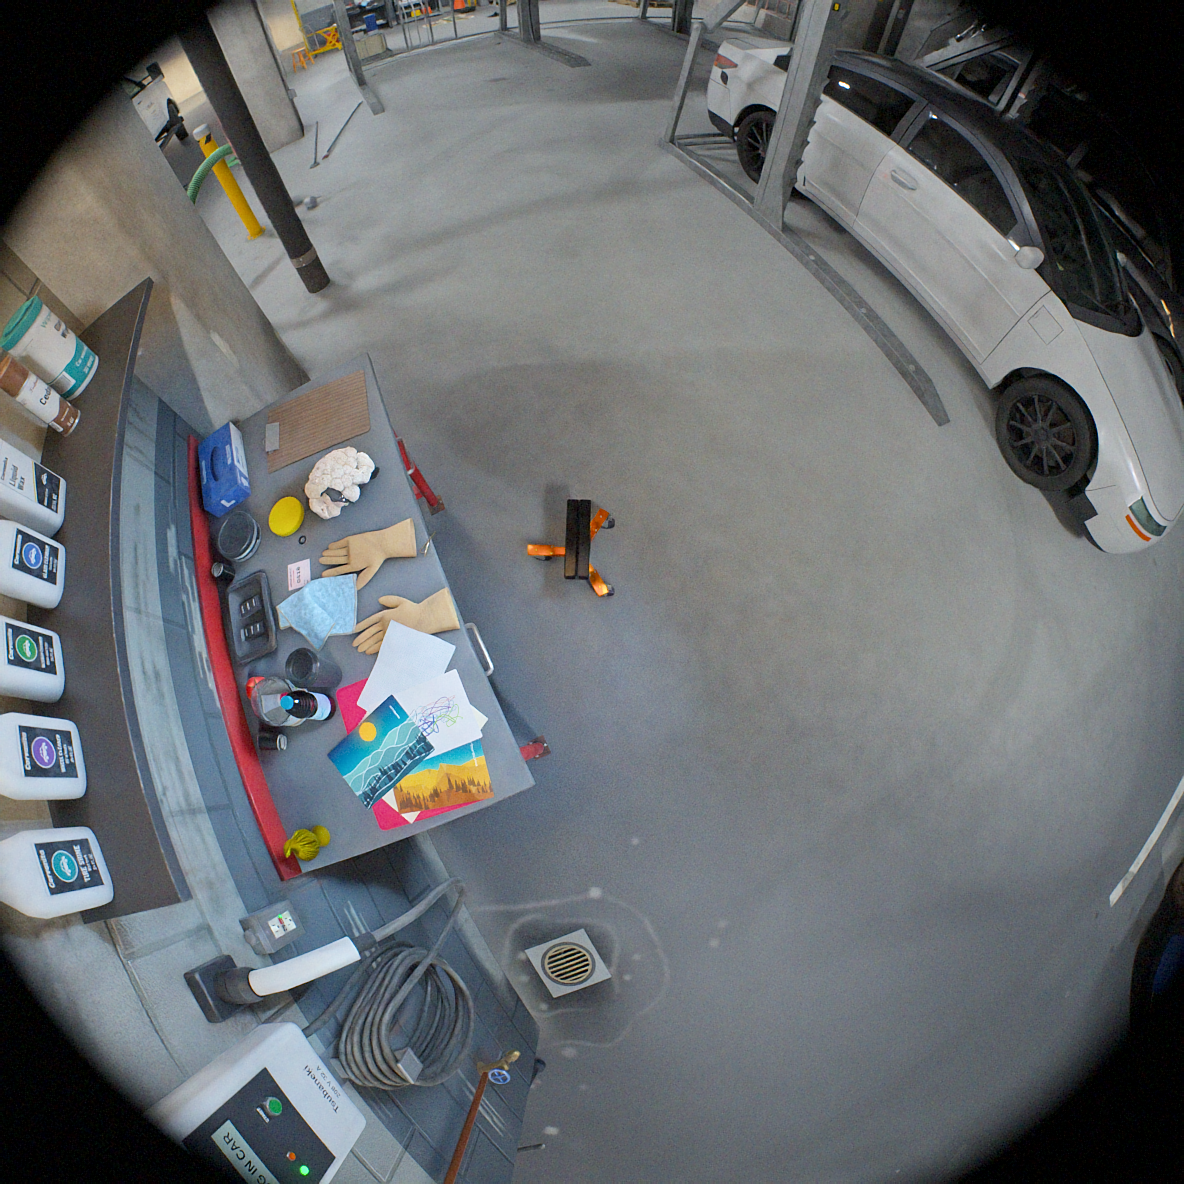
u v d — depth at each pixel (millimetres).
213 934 521
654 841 1691
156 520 852
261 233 2731
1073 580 1987
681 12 3968
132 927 374
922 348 2376
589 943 1575
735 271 2478
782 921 1589
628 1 5317
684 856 1674
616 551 1992
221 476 1042
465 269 2464
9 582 317
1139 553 2053
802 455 2129
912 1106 1208
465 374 2235
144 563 770
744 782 1751
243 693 961
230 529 1018
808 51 1353
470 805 915
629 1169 1189
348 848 878
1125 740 1720
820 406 2211
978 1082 1197
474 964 1369
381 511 1083
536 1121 1292
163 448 939
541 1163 1199
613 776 1758
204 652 900
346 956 540
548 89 3420
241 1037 418
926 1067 1287
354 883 1046
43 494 402
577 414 2168
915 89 1376
